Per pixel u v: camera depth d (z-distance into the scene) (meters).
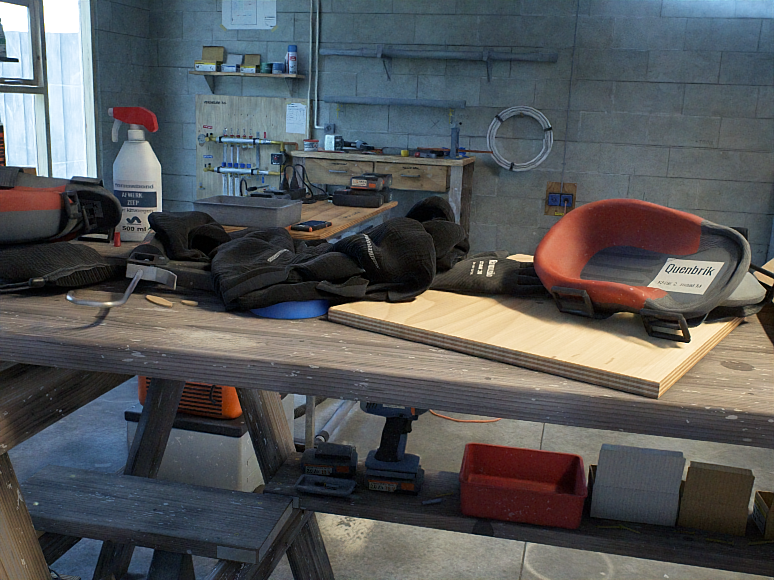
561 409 0.832
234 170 5.782
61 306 1.072
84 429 2.848
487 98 5.348
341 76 5.567
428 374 0.859
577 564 2.122
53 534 1.547
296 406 3.147
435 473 1.696
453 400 0.854
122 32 5.532
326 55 5.563
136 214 1.551
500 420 3.091
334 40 5.528
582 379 0.857
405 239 1.117
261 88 5.732
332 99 5.494
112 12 5.397
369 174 3.197
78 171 8.368
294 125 5.706
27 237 1.129
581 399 0.825
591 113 5.201
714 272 0.972
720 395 0.832
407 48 5.413
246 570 1.453
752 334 1.076
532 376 0.867
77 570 2.002
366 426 2.979
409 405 0.866
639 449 1.481
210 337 0.960
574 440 2.930
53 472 1.629
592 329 1.000
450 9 5.290
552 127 5.280
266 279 1.082
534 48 5.207
